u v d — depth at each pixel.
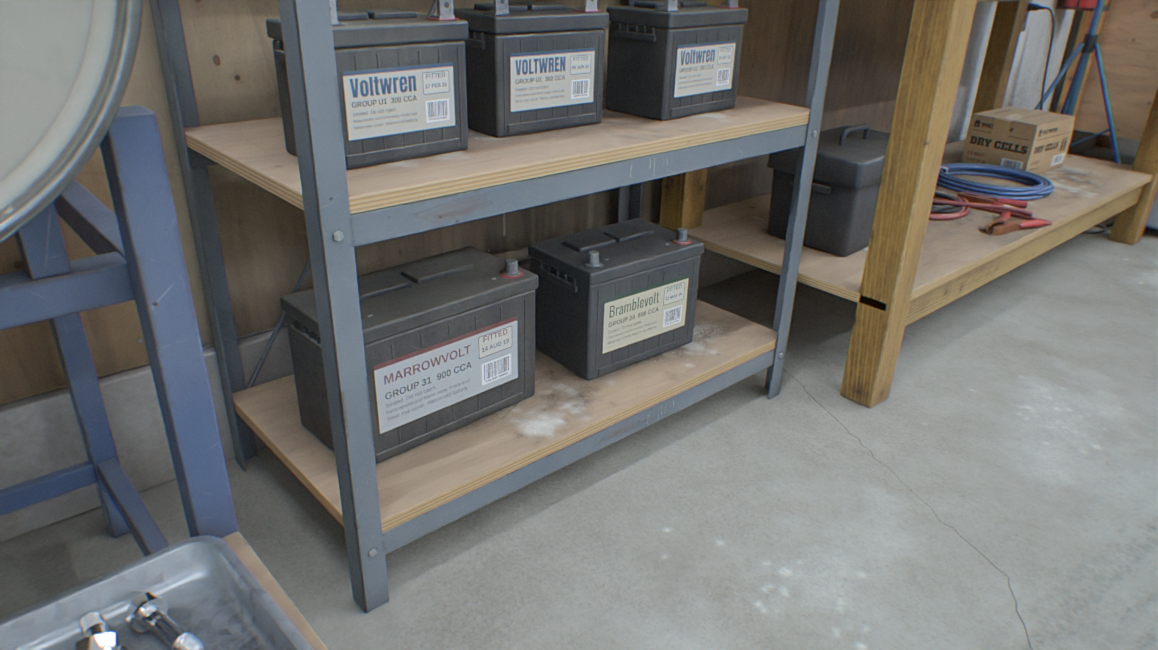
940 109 1.322
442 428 1.187
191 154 1.126
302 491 1.279
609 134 1.143
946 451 1.429
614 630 1.037
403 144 0.967
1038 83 3.145
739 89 1.928
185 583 0.628
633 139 1.118
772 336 1.533
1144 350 1.818
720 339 1.516
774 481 1.336
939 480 1.350
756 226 1.845
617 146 1.077
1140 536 1.232
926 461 1.399
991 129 2.341
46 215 0.555
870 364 1.527
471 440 1.189
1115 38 3.096
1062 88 3.237
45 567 1.111
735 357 1.451
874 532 1.225
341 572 1.119
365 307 1.097
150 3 1.035
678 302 1.430
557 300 1.363
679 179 1.760
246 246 1.258
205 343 1.268
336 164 0.811
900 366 1.717
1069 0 2.942
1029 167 2.304
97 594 0.590
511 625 1.040
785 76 2.031
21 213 0.449
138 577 0.608
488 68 1.071
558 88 1.131
